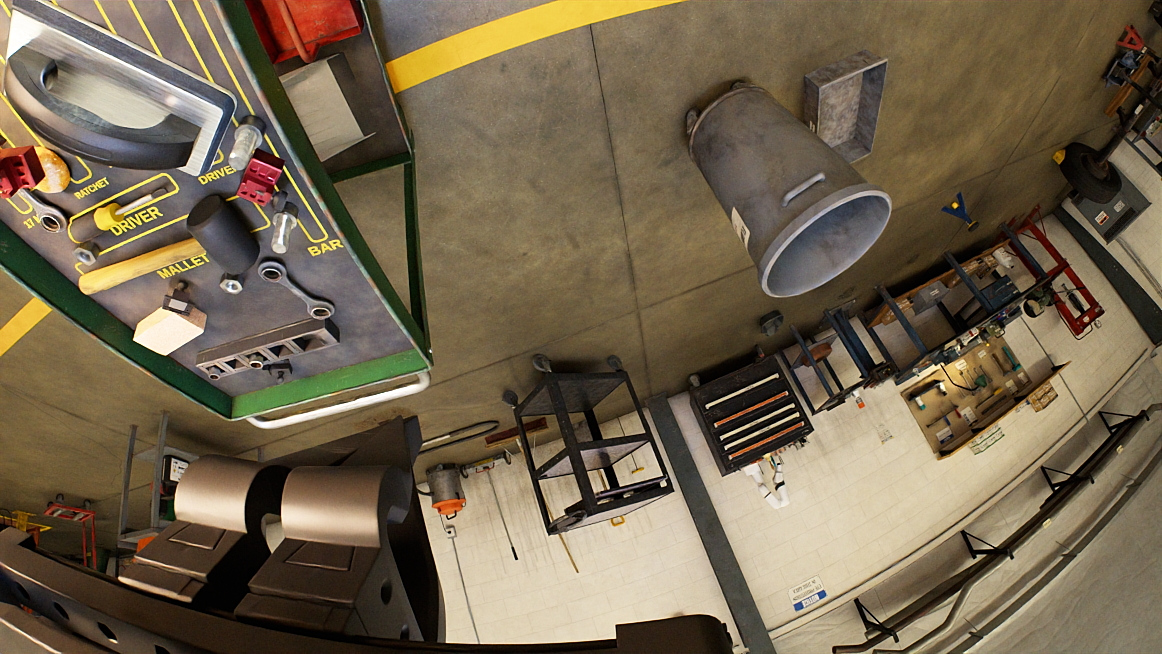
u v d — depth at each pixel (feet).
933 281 13.120
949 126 7.128
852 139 6.520
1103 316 12.839
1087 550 8.679
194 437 7.182
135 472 7.465
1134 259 11.941
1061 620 8.324
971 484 11.300
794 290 4.791
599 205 6.075
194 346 1.815
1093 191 9.246
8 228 0.845
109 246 1.177
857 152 6.413
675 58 4.480
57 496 6.777
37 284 0.981
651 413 13.797
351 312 2.099
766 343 13.703
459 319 7.146
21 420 4.412
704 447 13.759
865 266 11.454
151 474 7.814
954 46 5.328
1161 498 8.864
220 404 2.148
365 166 3.556
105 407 5.304
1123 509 8.834
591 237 6.586
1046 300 11.815
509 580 12.320
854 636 10.157
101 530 9.950
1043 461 10.926
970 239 13.467
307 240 1.636
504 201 5.428
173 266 1.410
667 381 13.288
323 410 2.512
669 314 9.565
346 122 3.182
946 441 12.181
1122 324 12.407
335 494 0.200
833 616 10.659
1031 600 8.574
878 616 10.336
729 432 12.054
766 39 4.559
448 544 13.121
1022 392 12.349
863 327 14.935
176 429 6.709
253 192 1.303
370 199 4.639
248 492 0.193
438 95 3.957
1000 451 11.561
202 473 0.196
